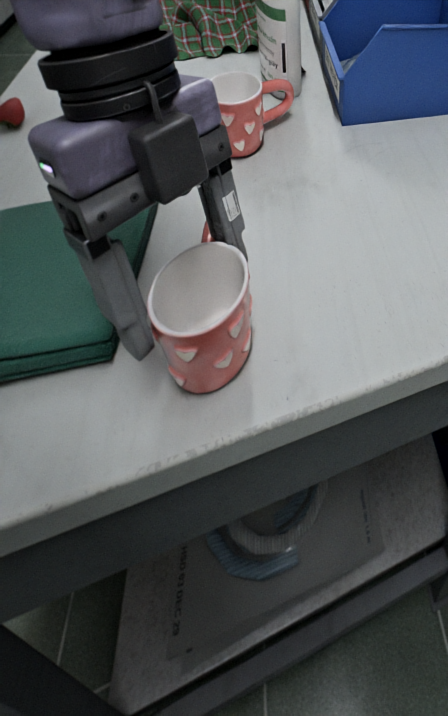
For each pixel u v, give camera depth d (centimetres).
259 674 66.1
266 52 56.5
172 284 29.2
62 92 21.2
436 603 90.1
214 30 67.2
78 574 31.1
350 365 32.4
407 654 84.2
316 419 30.3
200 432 27.5
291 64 56.6
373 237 42.6
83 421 26.9
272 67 56.6
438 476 88.4
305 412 29.5
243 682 65.3
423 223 45.3
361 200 46.4
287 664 67.4
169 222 39.8
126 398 28.2
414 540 79.8
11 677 36.4
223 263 31.2
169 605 68.6
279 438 29.5
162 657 64.4
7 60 215.6
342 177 48.8
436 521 82.6
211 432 27.6
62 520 24.5
